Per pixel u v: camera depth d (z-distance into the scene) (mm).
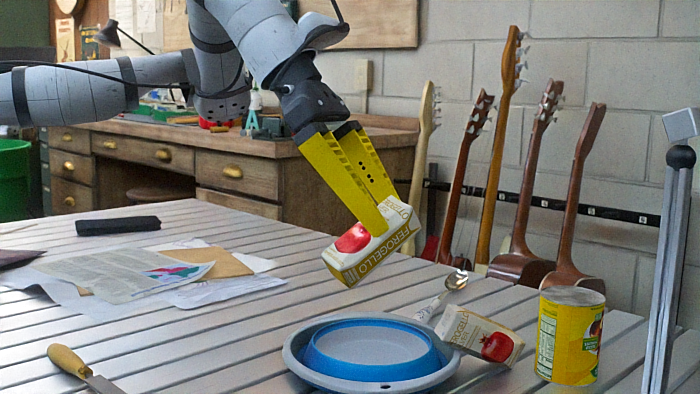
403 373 759
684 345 912
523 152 2165
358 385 719
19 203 2779
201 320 971
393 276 1220
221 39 877
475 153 2289
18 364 815
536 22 2075
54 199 3214
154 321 962
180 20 3407
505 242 2117
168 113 2518
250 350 870
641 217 1758
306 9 2746
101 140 2787
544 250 2145
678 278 650
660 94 1837
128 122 2582
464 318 801
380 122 2535
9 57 3943
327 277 1193
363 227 711
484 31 2210
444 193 2400
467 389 791
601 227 2002
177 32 3438
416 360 773
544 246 2143
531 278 1850
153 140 2484
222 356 849
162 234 1477
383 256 706
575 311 767
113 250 1330
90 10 4170
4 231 1466
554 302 779
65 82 936
